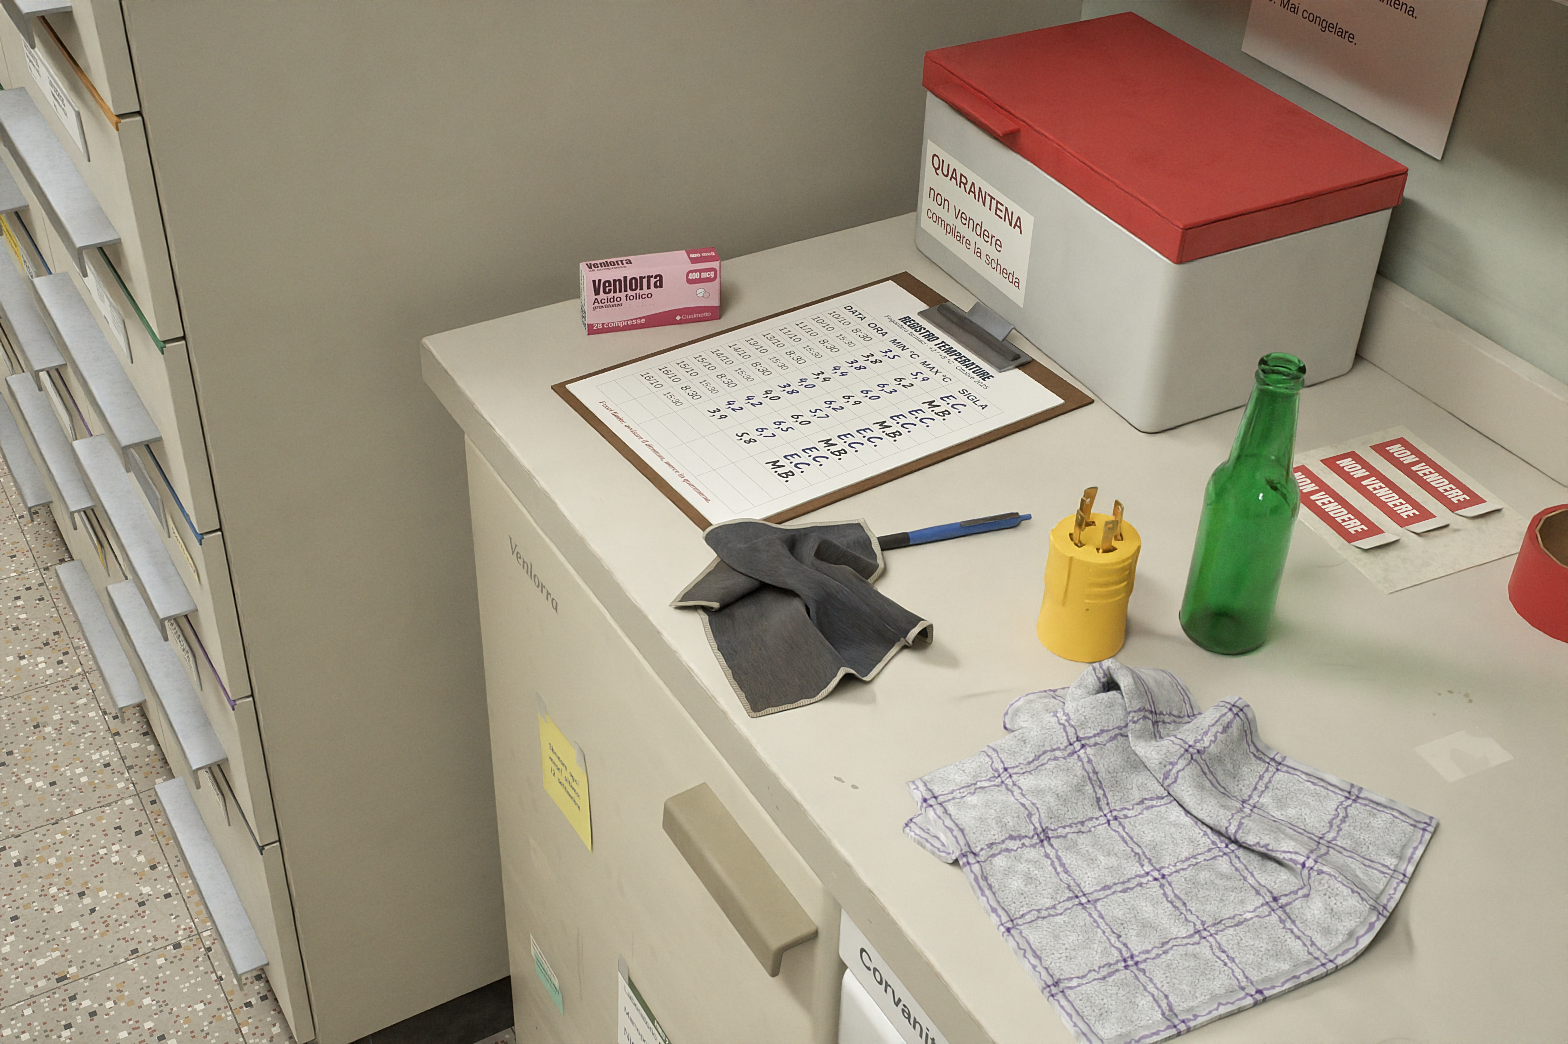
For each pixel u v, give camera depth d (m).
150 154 1.280
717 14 1.435
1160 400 1.307
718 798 1.176
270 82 1.278
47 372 2.049
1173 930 0.952
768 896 1.113
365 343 1.429
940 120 1.448
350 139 1.332
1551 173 1.253
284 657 1.552
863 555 1.191
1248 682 1.115
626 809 1.345
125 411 1.503
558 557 1.317
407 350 1.452
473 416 1.339
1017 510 1.248
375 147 1.345
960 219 1.460
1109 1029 0.901
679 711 1.193
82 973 2.034
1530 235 1.282
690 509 1.232
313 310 1.390
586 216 1.471
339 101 1.312
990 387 1.363
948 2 1.545
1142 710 1.038
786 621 1.122
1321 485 1.279
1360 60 1.363
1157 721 1.049
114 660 2.208
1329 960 0.937
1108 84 1.400
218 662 1.566
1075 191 1.315
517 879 1.679
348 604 1.556
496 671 1.542
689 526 1.222
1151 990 0.921
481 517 1.452
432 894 1.801
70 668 2.430
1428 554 1.221
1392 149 1.366
